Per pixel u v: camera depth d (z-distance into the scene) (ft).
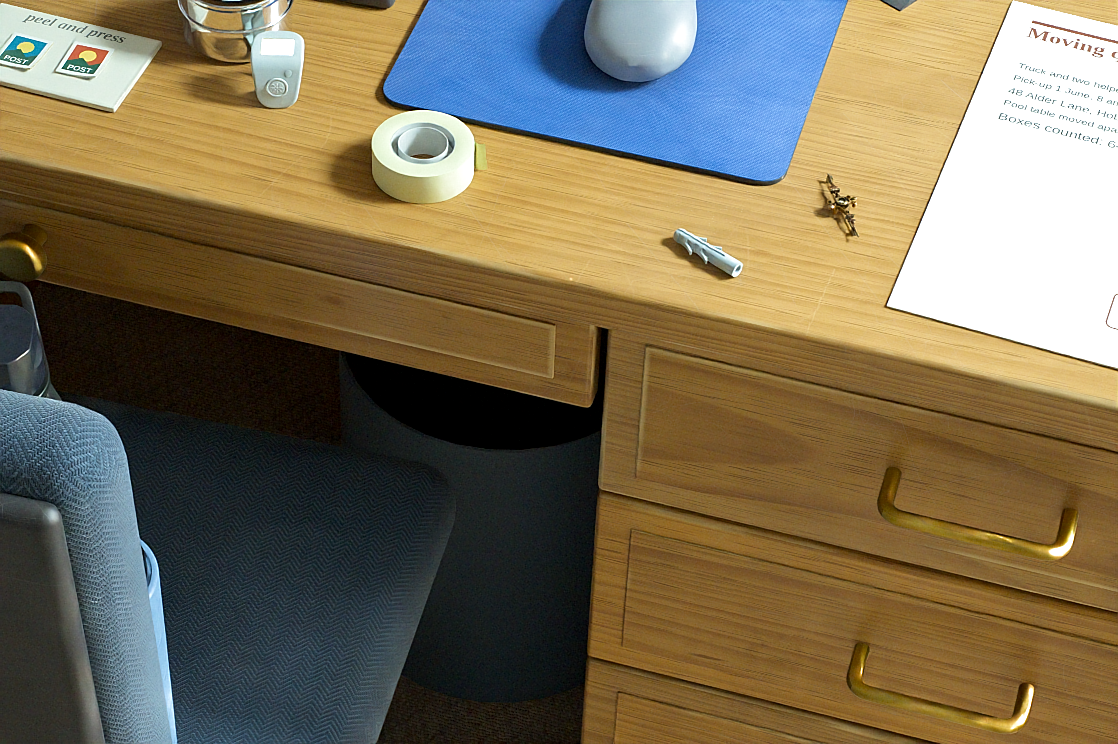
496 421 7.445
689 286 4.619
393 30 5.087
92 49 4.992
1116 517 4.723
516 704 7.030
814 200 4.786
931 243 4.710
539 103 4.929
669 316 4.604
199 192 4.747
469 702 7.029
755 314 4.576
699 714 5.430
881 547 4.952
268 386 7.813
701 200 4.776
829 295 4.615
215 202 4.737
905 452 4.761
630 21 4.931
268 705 5.235
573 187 4.789
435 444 6.384
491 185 4.786
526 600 6.743
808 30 5.108
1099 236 4.737
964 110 4.977
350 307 4.911
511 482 6.429
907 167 4.858
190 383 7.811
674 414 4.862
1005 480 4.738
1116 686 5.021
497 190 4.777
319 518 5.580
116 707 3.888
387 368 7.101
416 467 5.698
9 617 3.673
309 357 7.902
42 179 4.813
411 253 4.677
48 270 5.083
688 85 4.980
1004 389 4.499
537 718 7.000
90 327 7.959
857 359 4.548
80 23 5.052
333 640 5.354
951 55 5.090
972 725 5.029
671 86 4.977
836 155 4.875
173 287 5.010
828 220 4.750
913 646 5.106
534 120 4.895
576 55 5.032
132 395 7.769
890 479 4.774
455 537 6.589
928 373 4.524
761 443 4.849
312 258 4.755
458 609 6.778
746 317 4.572
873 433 4.752
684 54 4.943
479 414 7.419
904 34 5.130
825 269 4.661
